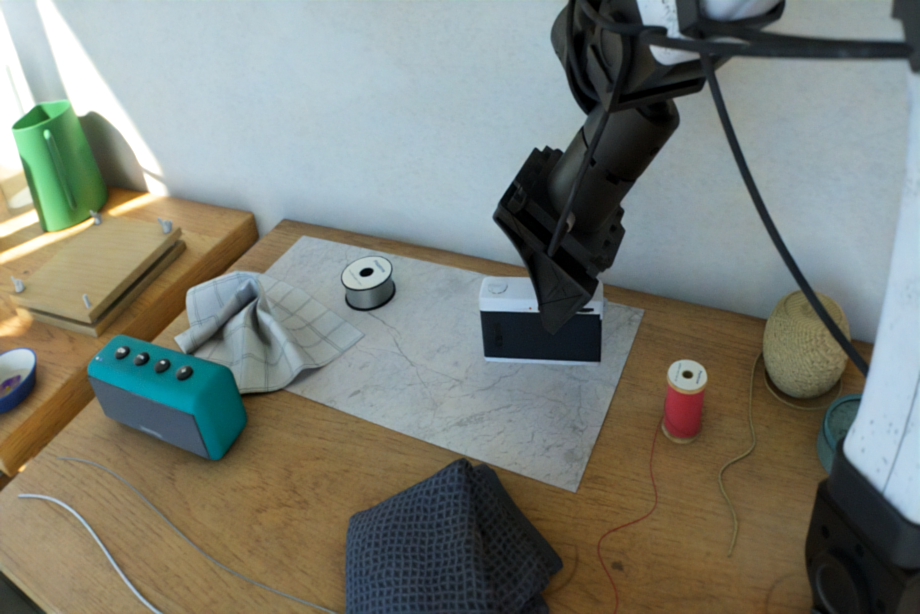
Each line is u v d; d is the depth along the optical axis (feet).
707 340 2.047
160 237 2.777
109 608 1.553
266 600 1.545
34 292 2.581
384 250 2.661
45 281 2.638
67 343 2.455
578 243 1.690
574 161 1.628
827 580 1.004
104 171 3.547
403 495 1.563
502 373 2.048
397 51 2.263
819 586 1.022
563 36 1.631
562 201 1.686
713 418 1.808
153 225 2.874
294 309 2.419
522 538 1.509
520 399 1.956
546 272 1.837
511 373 2.043
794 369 1.734
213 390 1.822
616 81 1.340
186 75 2.828
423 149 2.422
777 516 1.543
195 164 3.105
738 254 2.031
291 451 1.908
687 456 1.723
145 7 2.740
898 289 0.809
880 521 0.877
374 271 2.396
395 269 2.543
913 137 0.724
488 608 1.326
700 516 1.580
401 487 1.768
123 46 2.941
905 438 0.841
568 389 1.962
